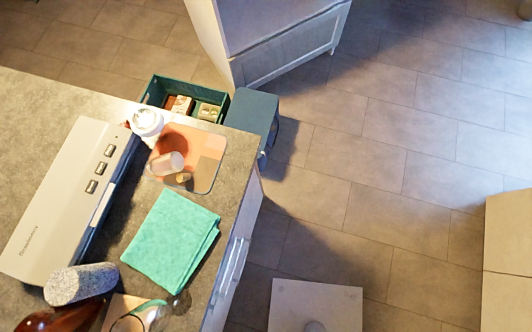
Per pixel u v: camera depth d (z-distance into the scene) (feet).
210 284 1.953
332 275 4.703
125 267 1.987
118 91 5.847
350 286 4.612
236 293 4.611
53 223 1.840
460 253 4.819
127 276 1.967
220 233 2.066
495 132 5.565
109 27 6.396
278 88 5.876
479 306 4.552
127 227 2.077
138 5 6.611
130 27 6.397
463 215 5.031
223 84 5.905
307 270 4.729
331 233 4.927
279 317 4.462
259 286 4.646
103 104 2.412
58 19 6.470
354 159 5.373
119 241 2.044
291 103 5.761
